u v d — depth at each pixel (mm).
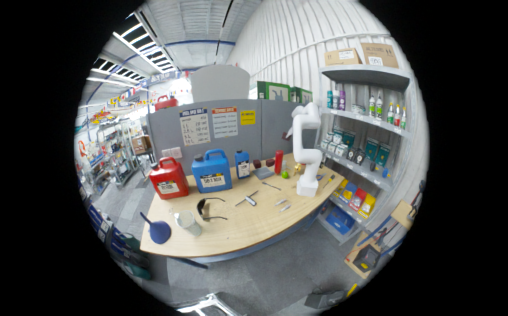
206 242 289
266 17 1387
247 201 535
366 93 542
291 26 1032
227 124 793
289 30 1138
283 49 1520
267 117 912
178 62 5186
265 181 707
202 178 535
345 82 749
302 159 492
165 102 595
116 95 3016
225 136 819
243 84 749
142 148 1562
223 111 746
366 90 527
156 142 586
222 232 351
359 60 326
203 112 687
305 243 758
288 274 428
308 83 1338
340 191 813
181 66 6245
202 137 745
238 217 439
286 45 1428
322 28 580
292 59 1455
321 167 785
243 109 803
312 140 1309
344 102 638
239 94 779
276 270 505
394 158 294
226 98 755
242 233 354
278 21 1199
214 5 1054
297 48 1215
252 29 2272
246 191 620
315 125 503
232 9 1485
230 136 836
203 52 4956
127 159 1565
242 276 454
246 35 2780
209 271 454
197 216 415
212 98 710
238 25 2637
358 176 816
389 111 221
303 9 506
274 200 540
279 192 598
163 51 2982
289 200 527
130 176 1570
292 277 379
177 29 1781
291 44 1307
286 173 693
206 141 768
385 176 289
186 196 536
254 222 411
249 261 639
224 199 552
